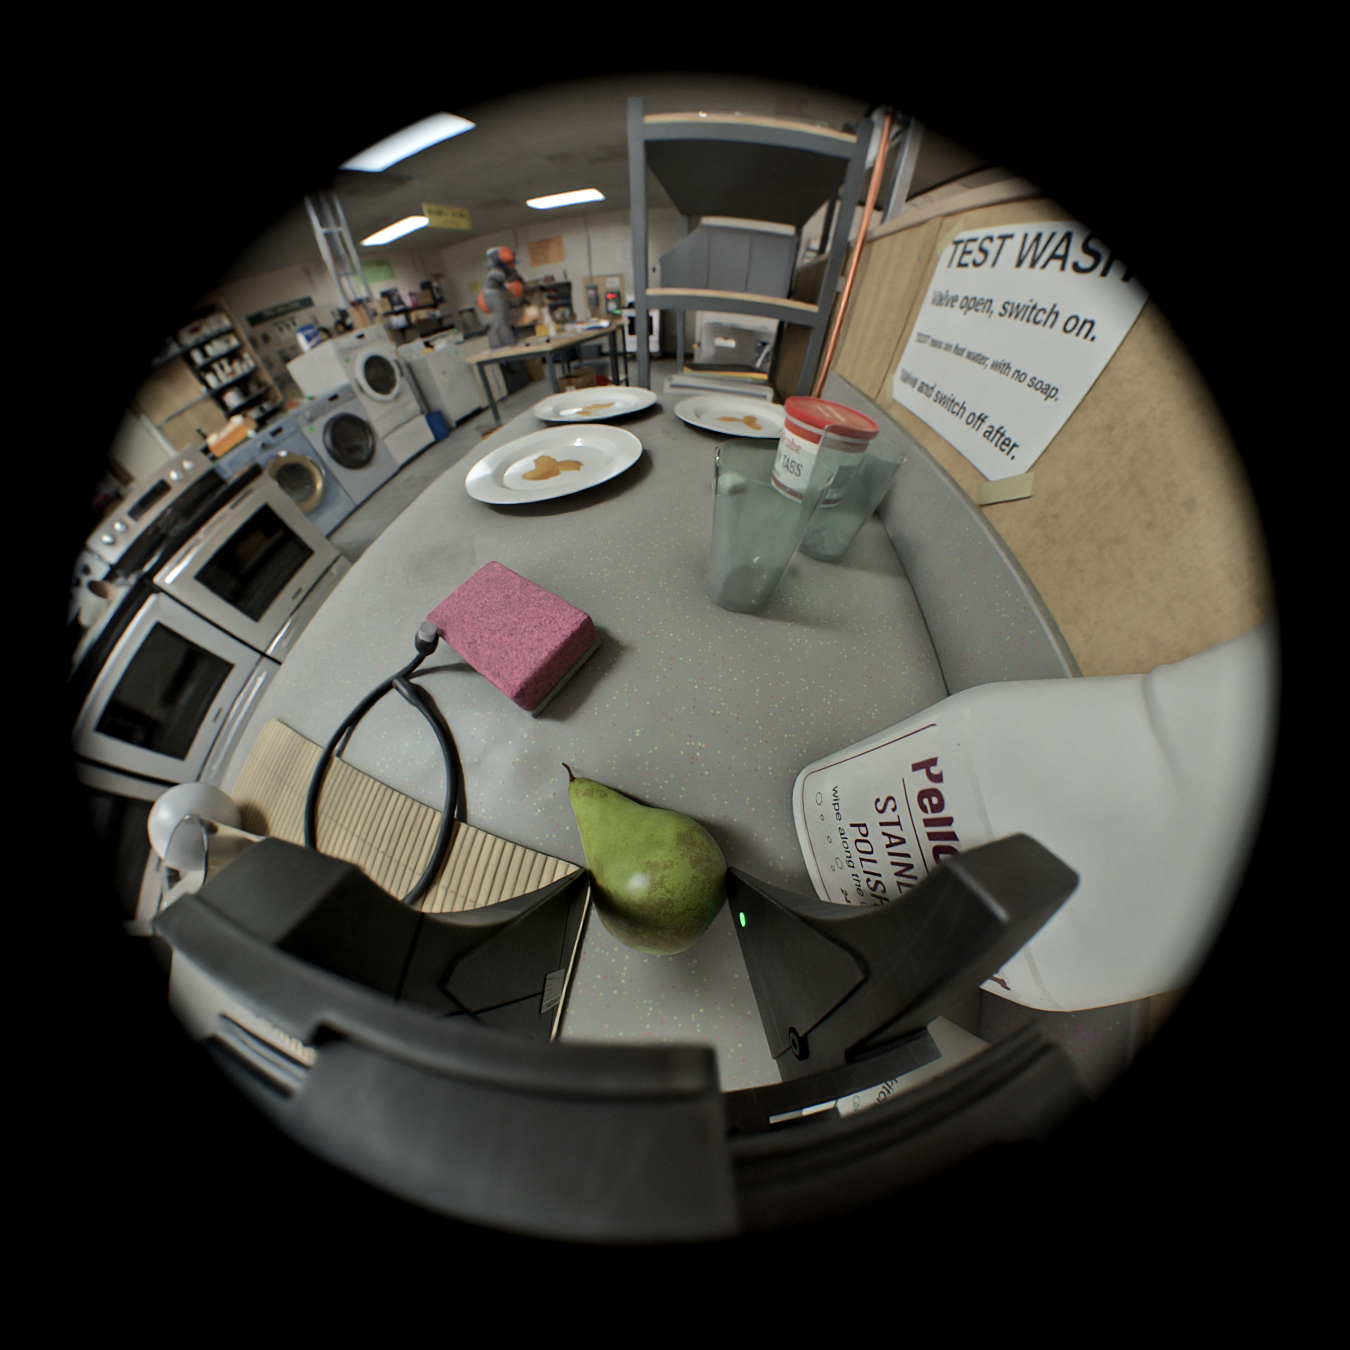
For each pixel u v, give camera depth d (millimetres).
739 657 202
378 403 1803
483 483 290
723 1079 86
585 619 174
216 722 712
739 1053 93
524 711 178
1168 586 57
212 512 574
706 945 121
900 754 78
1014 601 137
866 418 245
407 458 2346
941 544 205
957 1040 54
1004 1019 73
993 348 127
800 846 145
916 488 234
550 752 167
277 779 136
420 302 2948
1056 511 114
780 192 323
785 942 60
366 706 171
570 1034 96
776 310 440
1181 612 51
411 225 1563
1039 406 108
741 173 265
